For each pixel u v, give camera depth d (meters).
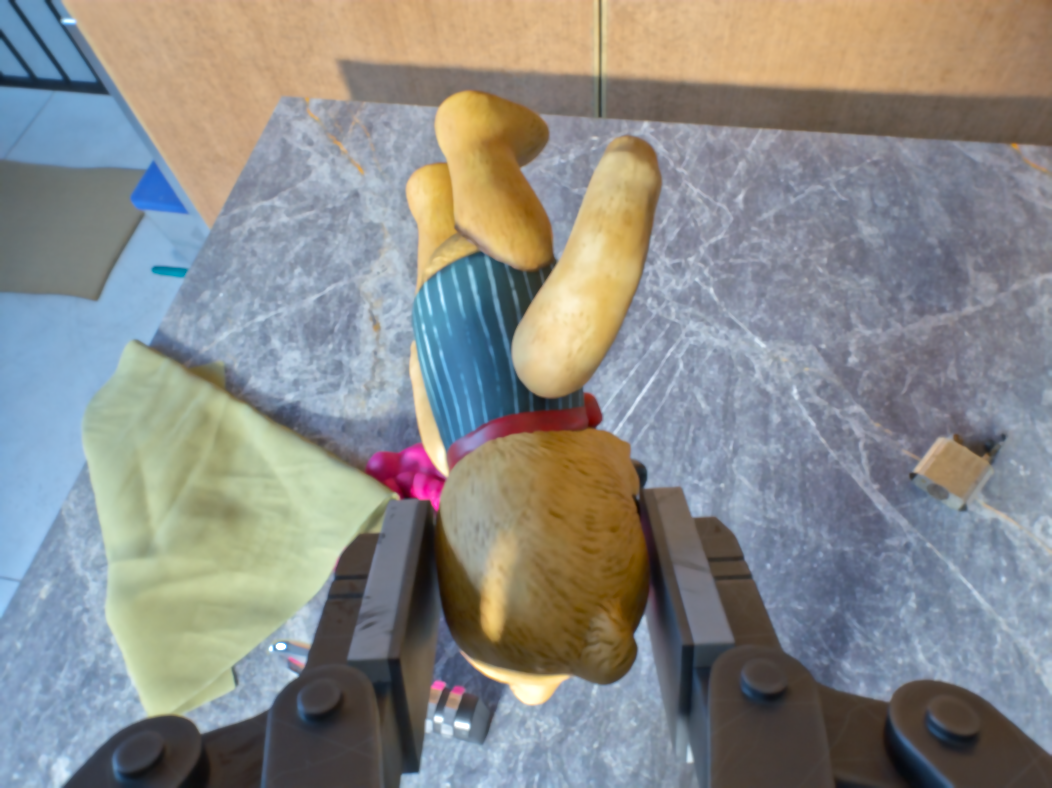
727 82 0.824
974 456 0.515
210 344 0.635
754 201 0.663
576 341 0.111
